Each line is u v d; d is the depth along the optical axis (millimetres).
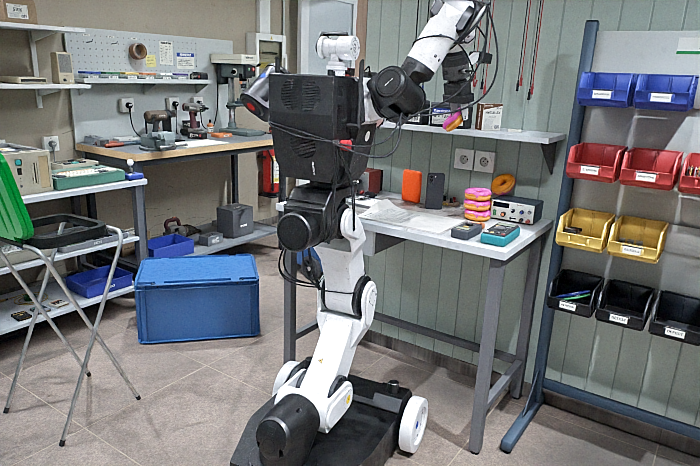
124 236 2988
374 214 2193
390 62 2490
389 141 2579
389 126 2295
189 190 4160
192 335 2821
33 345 2721
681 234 1885
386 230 2033
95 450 2005
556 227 2115
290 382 1867
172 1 3734
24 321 2633
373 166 2659
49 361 2583
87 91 3350
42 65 3132
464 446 2106
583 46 1930
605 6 1966
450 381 2548
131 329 2923
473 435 2043
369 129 1624
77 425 2139
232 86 4080
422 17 2360
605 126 1961
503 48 2196
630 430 2223
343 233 1693
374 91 1503
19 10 2744
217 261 3041
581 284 2105
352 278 1870
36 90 3117
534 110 2180
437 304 2620
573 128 2005
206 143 3527
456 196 2446
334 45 1606
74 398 2025
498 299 1890
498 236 1842
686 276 1917
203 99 4075
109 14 3394
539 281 2314
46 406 2248
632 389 2193
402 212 2243
